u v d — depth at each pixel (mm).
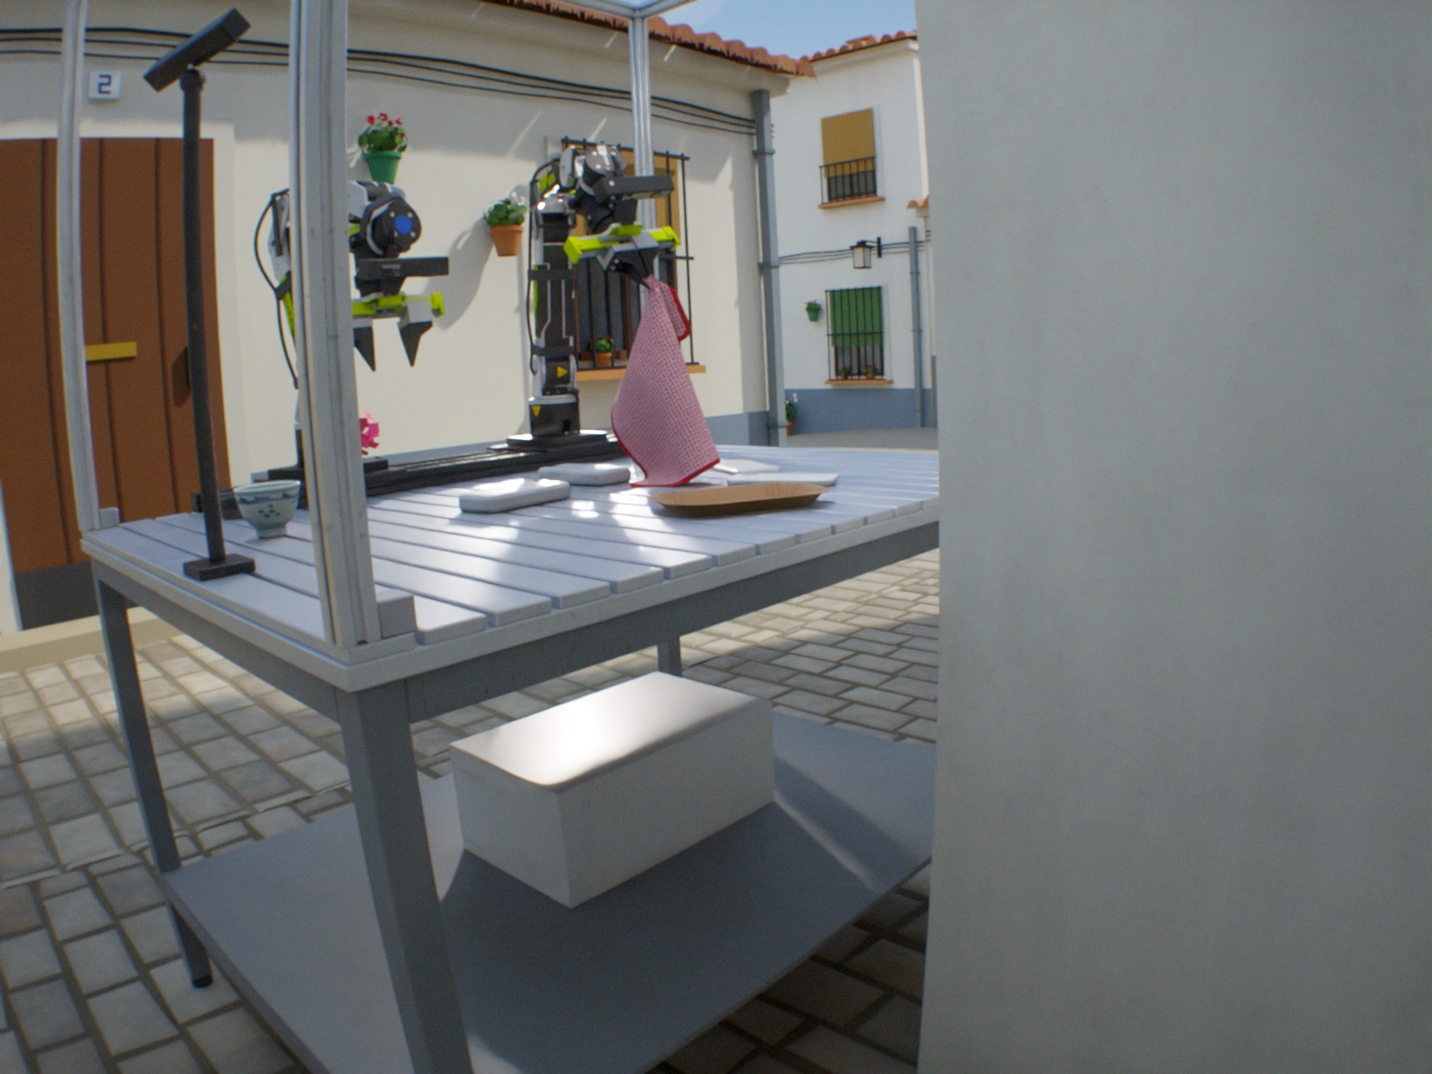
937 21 849
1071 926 905
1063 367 834
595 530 1023
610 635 794
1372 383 642
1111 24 732
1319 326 666
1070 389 833
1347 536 676
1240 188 689
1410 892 655
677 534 986
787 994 1382
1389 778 667
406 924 663
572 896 1251
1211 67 681
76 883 1651
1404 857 659
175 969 1401
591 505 1208
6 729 2511
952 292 899
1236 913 777
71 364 1181
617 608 783
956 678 966
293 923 1194
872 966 1437
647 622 824
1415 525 633
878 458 1597
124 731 1275
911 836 1408
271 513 1061
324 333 576
